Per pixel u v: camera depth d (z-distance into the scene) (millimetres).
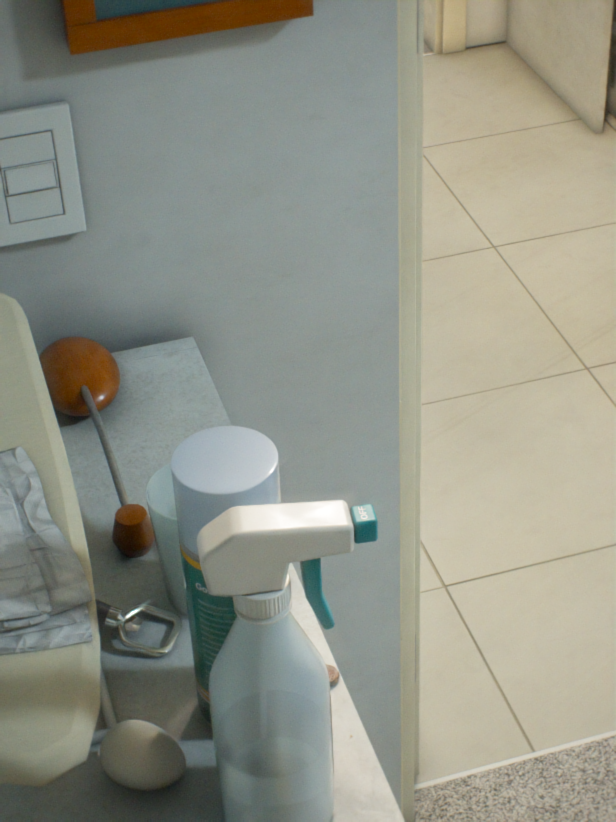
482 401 2854
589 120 3649
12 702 941
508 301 3106
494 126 3681
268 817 964
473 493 2655
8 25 1240
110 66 1285
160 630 1144
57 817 1016
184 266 1416
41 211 1333
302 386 1535
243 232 1414
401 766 1919
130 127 1322
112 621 1131
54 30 1253
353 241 1454
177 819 1011
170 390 1373
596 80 3568
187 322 1452
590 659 2349
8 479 1097
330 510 872
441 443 2764
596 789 2159
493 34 4016
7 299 1289
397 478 1642
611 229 3302
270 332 1486
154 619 1153
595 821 2117
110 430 1332
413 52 1451
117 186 1350
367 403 1571
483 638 2391
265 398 1530
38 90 1279
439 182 3486
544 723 2255
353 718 1072
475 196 3431
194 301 1441
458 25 3958
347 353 1528
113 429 1333
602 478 2673
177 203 1377
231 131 1352
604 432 2771
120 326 1433
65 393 1326
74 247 1372
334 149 1392
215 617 994
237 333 1476
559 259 3219
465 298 3119
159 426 1334
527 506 2624
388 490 1648
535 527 2583
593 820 2119
